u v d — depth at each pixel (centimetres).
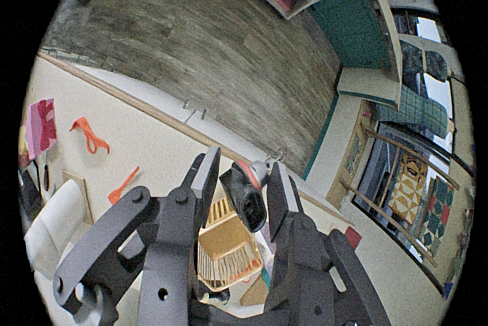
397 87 59.1
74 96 9.2
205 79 96.2
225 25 85.3
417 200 47.1
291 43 106.9
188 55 84.9
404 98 62.3
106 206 19.4
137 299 25.2
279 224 6.2
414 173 54.0
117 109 16.0
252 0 82.1
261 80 111.2
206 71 94.3
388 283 60.1
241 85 107.3
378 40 53.8
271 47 103.3
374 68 83.3
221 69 97.6
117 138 17.5
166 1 59.4
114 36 49.6
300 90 126.5
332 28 87.0
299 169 158.3
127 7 44.1
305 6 64.7
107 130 16.1
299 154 151.2
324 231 52.0
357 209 124.3
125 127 17.7
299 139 144.7
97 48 43.3
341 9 60.7
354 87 107.7
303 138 146.3
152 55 73.5
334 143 132.6
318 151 150.3
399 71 51.6
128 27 53.7
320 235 5.5
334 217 51.8
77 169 13.6
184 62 85.8
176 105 46.6
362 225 112.7
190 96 96.5
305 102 132.8
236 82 105.1
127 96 16.3
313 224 5.3
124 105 16.5
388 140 86.4
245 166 8.5
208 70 94.6
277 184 7.5
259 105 118.1
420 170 47.6
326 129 146.1
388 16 29.6
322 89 135.1
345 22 69.3
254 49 99.9
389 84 67.5
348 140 116.8
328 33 95.1
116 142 17.6
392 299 47.3
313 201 41.0
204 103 102.2
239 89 107.9
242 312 44.8
